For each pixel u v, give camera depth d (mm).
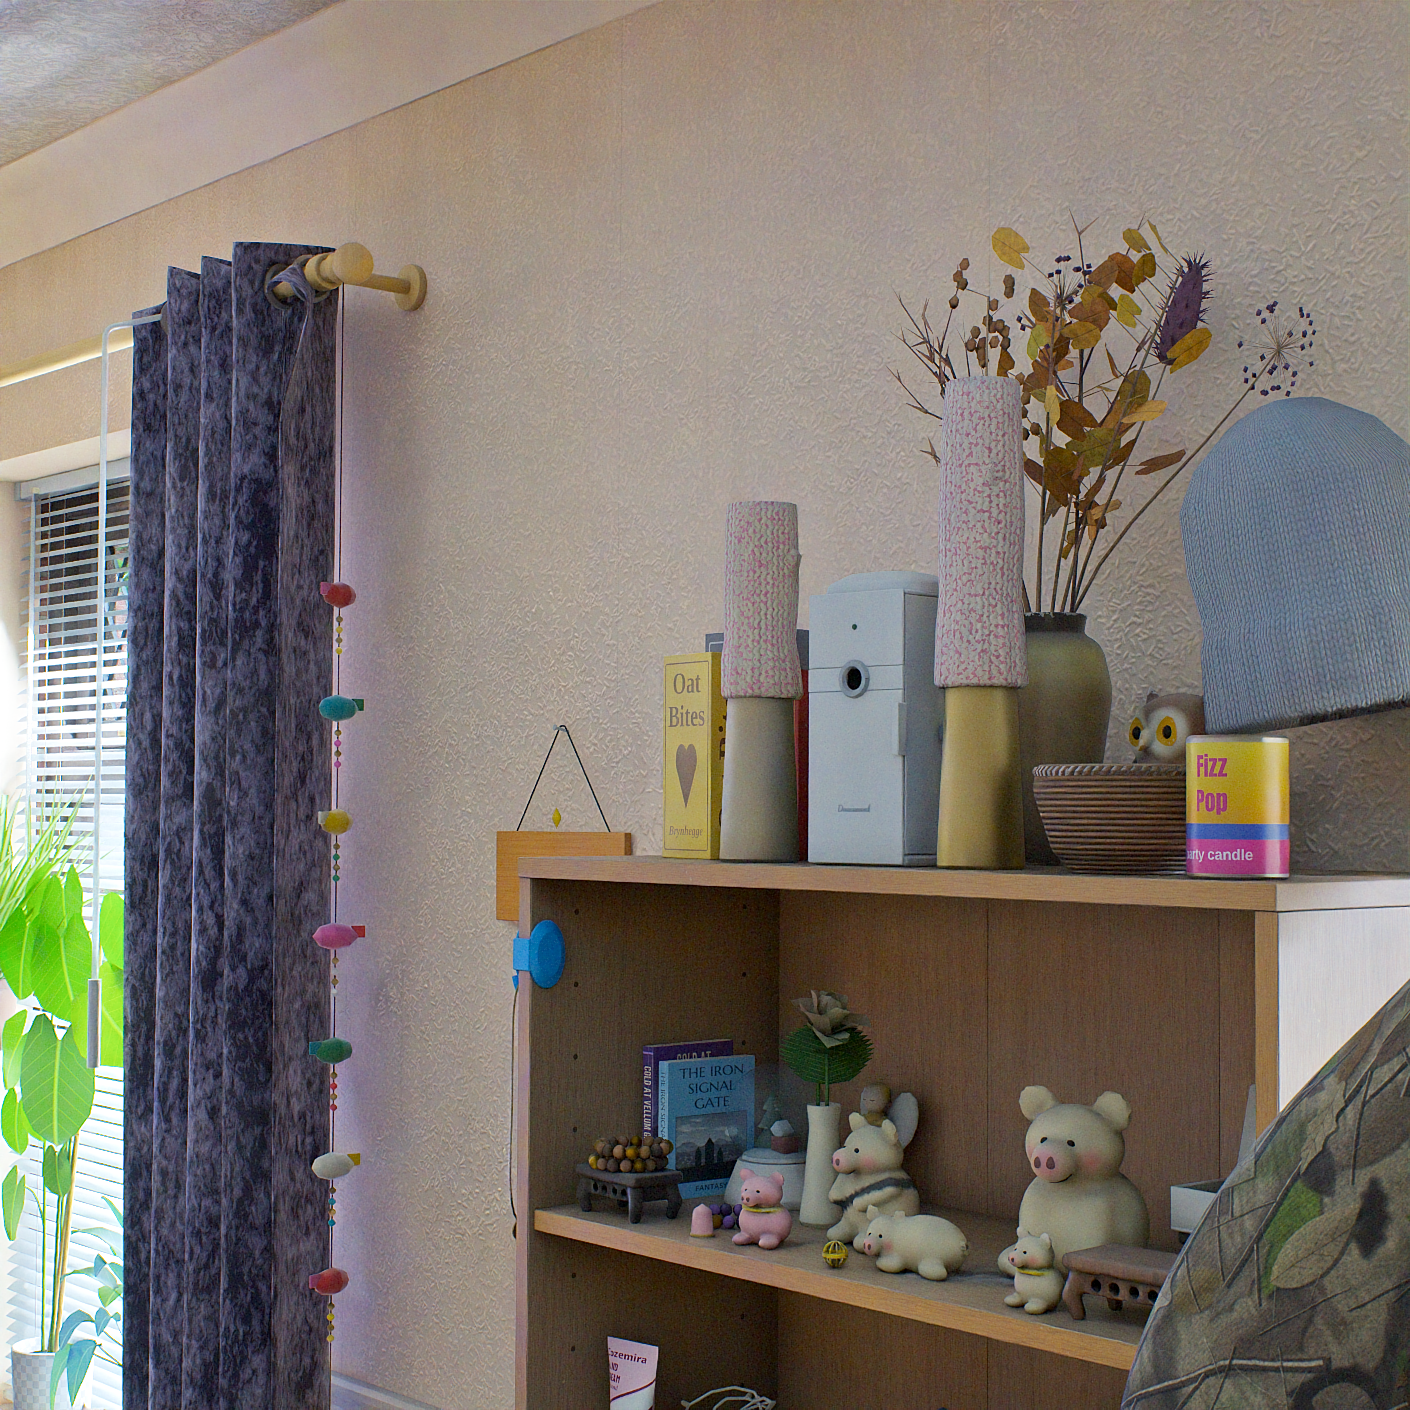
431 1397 2679
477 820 2645
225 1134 2692
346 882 2851
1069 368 2000
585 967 2057
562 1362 2029
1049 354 1974
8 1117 3614
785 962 2205
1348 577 1570
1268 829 1490
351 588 2651
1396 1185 1159
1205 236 1894
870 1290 1700
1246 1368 1180
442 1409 2658
